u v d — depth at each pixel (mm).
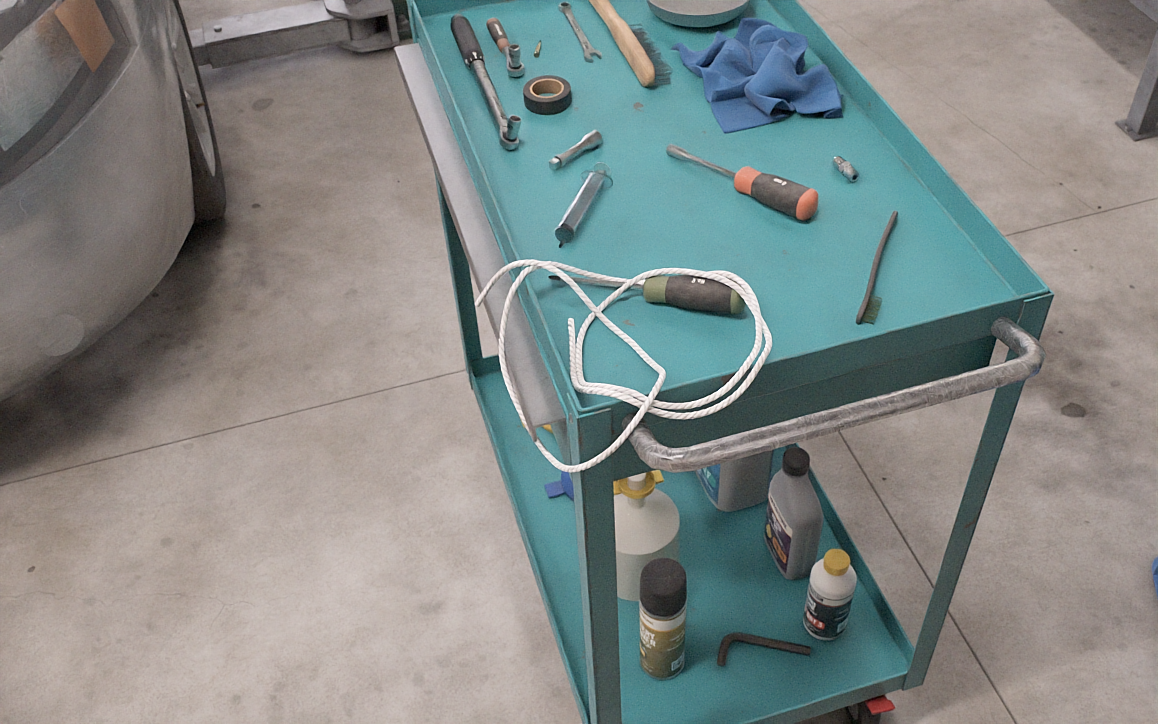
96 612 1958
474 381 2050
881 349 1108
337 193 2724
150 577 2003
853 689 1616
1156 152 2703
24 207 1784
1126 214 2556
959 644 1851
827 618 1666
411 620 1923
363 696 1831
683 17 1522
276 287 2505
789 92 1399
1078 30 3077
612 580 1238
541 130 1409
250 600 1962
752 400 1152
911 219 1266
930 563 1957
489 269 1256
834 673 1678
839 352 1092
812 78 1407
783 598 1768
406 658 1874
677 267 1228
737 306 1152
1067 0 3183
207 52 3016
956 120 2822
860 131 1381
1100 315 2344
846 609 1660
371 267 2537
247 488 2128
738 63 1444
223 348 2383
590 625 1287
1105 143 2735
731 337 1153
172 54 2162
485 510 2072
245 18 3074
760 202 1297
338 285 2501
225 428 2233
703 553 1830
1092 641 1845
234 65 3129
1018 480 2069
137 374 2341
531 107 1430
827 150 1358
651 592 1533
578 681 1686
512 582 1965
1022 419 2165
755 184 1281
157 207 2079
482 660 1866
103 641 1919
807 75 1402
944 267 1211
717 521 1871
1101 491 2045
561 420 1107
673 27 1560
